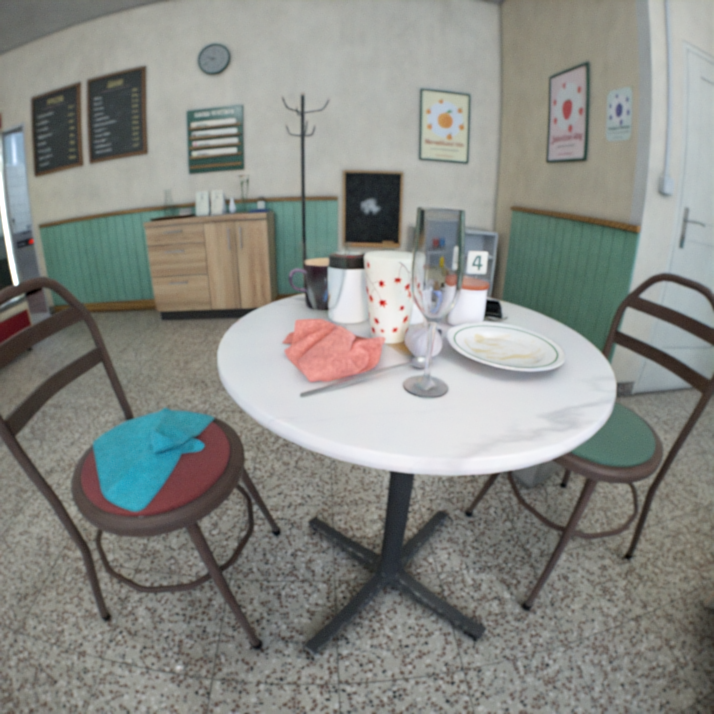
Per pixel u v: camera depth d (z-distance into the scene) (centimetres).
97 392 185.1
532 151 234.5
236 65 248.3
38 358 225.7
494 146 284.8
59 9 177.6
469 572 94.0
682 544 87.7
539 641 71.1
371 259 53.4
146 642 70.5
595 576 85.8
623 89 132.2
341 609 81.8
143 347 244.7
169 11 219.9
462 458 33.2
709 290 64.4
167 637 72.9
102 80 238.7
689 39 99.4
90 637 67.8
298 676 67.5
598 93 152.0
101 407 171.3
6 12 150.8
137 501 59.6
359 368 48.7
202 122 264.8
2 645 56.8
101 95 244.6
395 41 245.5
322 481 131.5
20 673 52.1
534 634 73.2
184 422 83.3
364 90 263.5
